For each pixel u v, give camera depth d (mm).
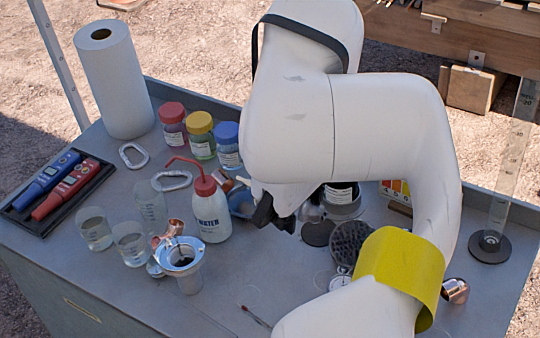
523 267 1015
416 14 2354
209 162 1258
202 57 2908
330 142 393
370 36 2538
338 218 1119
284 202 586
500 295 982
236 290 1033
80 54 1191
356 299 329
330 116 392
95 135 1350
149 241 1124
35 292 1285
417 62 2731
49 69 2950
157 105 1405
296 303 1005
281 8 438
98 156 1301
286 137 391
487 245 1022
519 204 1046
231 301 1018
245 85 2725
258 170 405
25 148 2555
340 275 1023
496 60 2299
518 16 2091
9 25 3279
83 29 1224
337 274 1022
